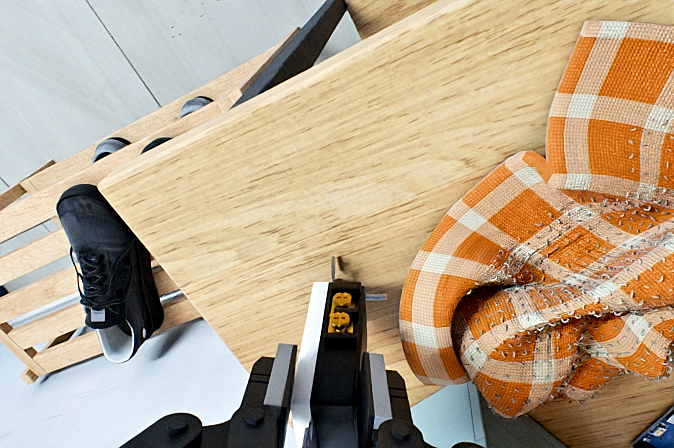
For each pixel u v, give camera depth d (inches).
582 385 8.82
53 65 41.69
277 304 10.47
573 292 7.93
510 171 8.17
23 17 40.01
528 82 7.68
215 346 30.62
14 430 34.30
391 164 8.59
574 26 7.24
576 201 8.28
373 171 8.69
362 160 8.61
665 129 7.62
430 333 8.20
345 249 9.58
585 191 7.60
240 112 8.53
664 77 7.25
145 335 31.69
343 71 7.89
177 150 8.92
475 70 7.67
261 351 11.21
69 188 28.04
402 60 7.71
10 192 41.20
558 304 7.69
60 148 45.51
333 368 7.26
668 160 7.78
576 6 7.11
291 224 9.43
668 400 10.59
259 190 9.13
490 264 8.26
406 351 8.66
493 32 7.38
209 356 30.02
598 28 7.03
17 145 45.84
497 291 8.83
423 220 9.07
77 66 41.50
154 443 4.90
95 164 28.17
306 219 9.34
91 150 39.85
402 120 8.18
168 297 40.22
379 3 29.69
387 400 6.00
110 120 43.59
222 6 37.86
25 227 30.93
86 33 40.07
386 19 30.08
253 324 10.83
